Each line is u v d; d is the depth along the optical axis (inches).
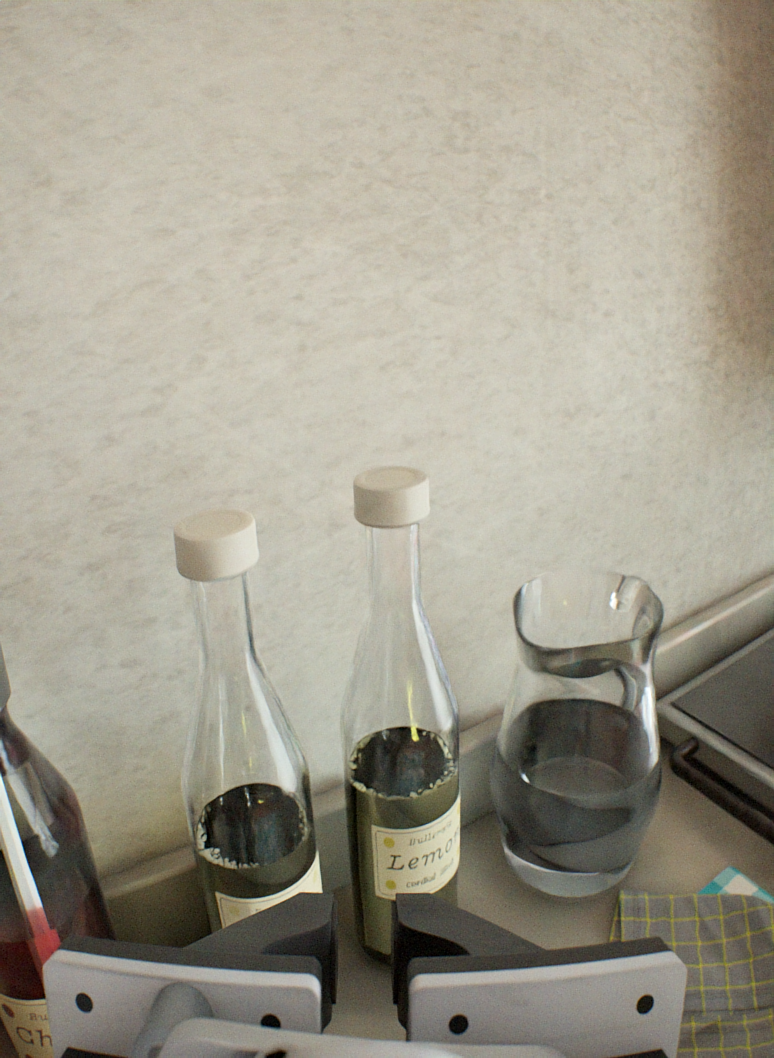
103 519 15.42
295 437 17.23
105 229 13.95
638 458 23.23
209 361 15.77
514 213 18.68
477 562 20.83
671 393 23.37
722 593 27.73
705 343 23.75
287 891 14.10
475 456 19.92
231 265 15.47
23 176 12.82
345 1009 16.13
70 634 15.62
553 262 19.69
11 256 13.12
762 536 28.44
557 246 19.63
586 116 19.08
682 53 20.35
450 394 19.05
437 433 19.14
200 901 17.43
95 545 15.46
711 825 20.20
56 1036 3.87
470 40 16.79
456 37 16.59
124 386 14.98
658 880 18.70
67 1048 3.85
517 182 18.50
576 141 19.11
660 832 20.30
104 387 14.77
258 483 17.04
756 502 27.61
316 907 6.39
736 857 18.91
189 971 3.99
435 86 16.68
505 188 18.36
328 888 19.38
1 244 12.96
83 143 13.24
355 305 17.15
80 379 14.47
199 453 16.17
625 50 19.21
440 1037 3.91
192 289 15.19
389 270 17.35
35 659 15.32
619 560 23.90
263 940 5.53
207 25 13.76
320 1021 4.03
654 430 23.33
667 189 21.26
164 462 15.82
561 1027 3.91
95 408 14.78
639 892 18.13
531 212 18.94
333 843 19.06
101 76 13.02
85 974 3.89
